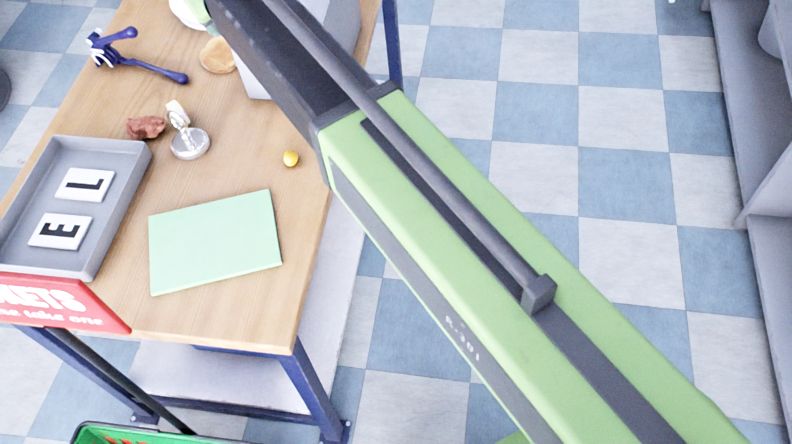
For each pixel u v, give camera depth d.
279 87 0.644
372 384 1.802
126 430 1.408
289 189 1.230
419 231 0.504
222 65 1.422
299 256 1.144
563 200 2.108
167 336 1.079
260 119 1.338
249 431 1.753
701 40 2.478
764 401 1.712
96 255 1.143
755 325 1.829
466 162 0.539
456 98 2.398
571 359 0.435
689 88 2.345
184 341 1.088
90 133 1.346
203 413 1.790
